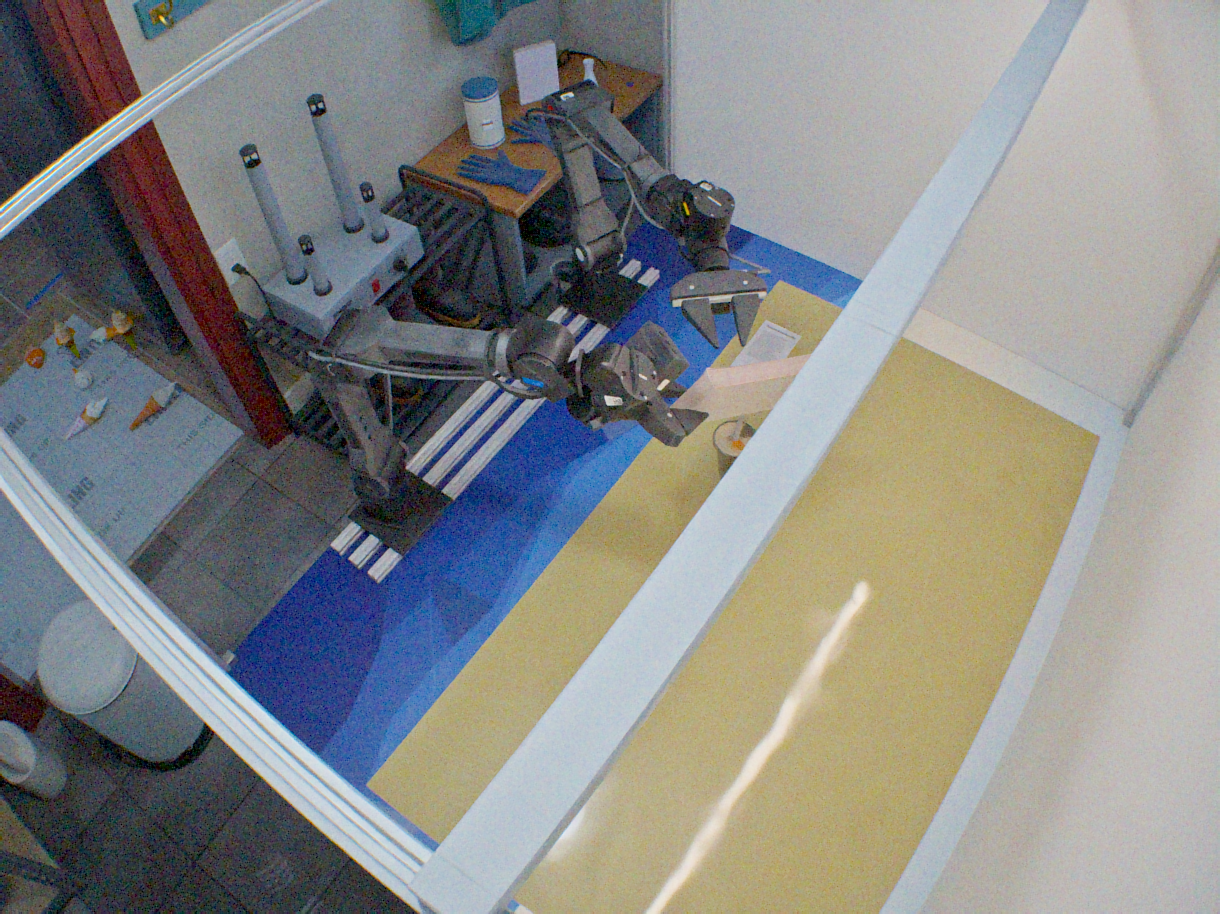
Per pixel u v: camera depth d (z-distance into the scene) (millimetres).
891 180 1471
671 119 1662
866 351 479
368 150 2276
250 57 1781
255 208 2022
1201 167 1057
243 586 2207
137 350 2751
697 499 1421
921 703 1193
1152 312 1289
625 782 1162
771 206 1698
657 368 981
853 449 1458
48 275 3056
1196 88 982
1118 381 1436
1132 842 516
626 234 2895
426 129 2441
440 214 2312
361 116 2189
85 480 2441
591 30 2701
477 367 2593
